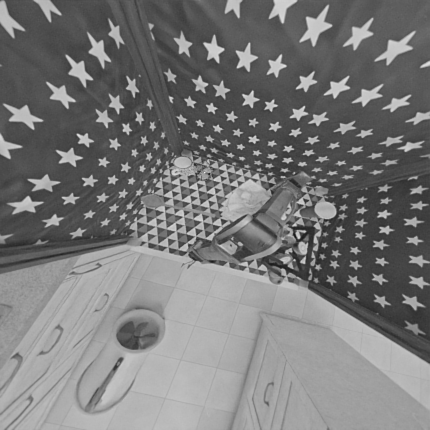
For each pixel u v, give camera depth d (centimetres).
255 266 57.6
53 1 16.5
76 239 34.3
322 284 53.1
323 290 48.0
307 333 112.4
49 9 16.5
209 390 108.6
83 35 20.1
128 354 79.6
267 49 23.9
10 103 16.8
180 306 120.9
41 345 54.9
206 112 40.5
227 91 32.8
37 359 57.3
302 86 28.0
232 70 28.3
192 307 121.7
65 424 95.9
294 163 54.1
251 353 117.6
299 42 22.2
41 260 24.7
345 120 32.6
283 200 32.1
